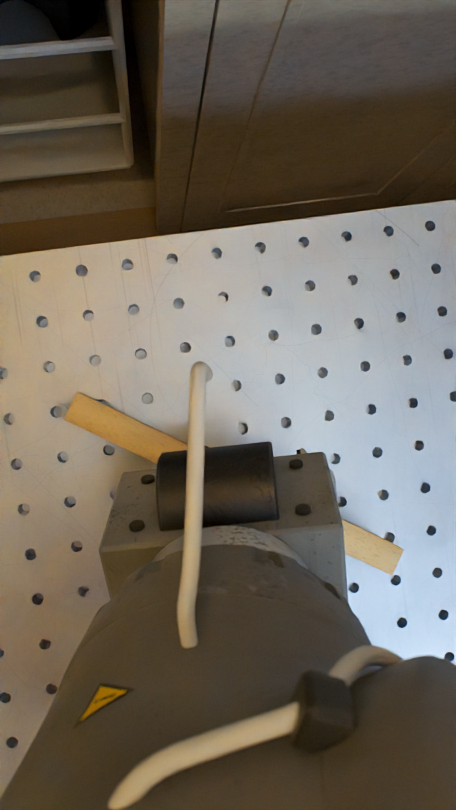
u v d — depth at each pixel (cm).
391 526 40.3
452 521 40.7
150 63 83.5
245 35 53.1
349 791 10.6
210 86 61.0
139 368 38.7
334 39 55.7
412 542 40.4
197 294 39.0
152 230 112.9
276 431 39.6
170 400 38.9
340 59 59.4
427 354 40.5
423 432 40.5
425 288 40.4
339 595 21.9
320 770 11.3
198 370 18.3
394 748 10.8
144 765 11.8
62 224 111.3
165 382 38.9
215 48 54.4
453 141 86.0
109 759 13.2
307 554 25.9
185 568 16.9
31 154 101.0
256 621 18.0
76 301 38.3
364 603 40.2
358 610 40.1
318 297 39.8
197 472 17.4
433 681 12.5
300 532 25.5
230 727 11.9
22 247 110.7
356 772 10.8
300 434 39.7
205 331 39.1
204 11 49.2
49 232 111.1
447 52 61.0
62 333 38.3
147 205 112.7
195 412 17.8
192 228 111.0
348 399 40.0
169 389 38.9
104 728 14.6
